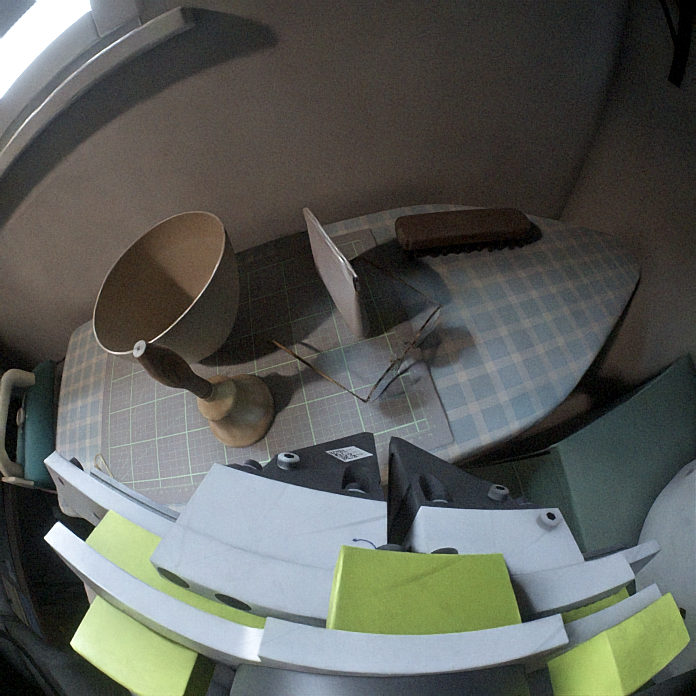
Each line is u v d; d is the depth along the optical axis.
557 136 0.346
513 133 0.343
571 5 0.111
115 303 0.266
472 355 0.303
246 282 0.373
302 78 0.232
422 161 0.377
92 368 0.345
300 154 0.326
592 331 0.300
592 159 0.376
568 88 0.255
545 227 0.381
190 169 0.289
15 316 0.305
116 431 0.294
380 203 0.435
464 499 0.070
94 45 0.098
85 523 0.549
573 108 0.289
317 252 0.289
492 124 0.327
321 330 0.330
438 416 0.277
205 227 0.292
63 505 0.244
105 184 0.244
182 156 0.268
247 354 0.325
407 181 0.407
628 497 0.222
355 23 0.180
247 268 0.384
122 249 0.342
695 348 0.267
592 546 0.207
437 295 0.340
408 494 0.078
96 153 0.201
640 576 0.155
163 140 0.238
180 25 0.109
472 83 0.264
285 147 0.310
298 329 0.333
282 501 0.056
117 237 0.321
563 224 0.384
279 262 0.382
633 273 0.334
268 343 0.329
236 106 0.240
